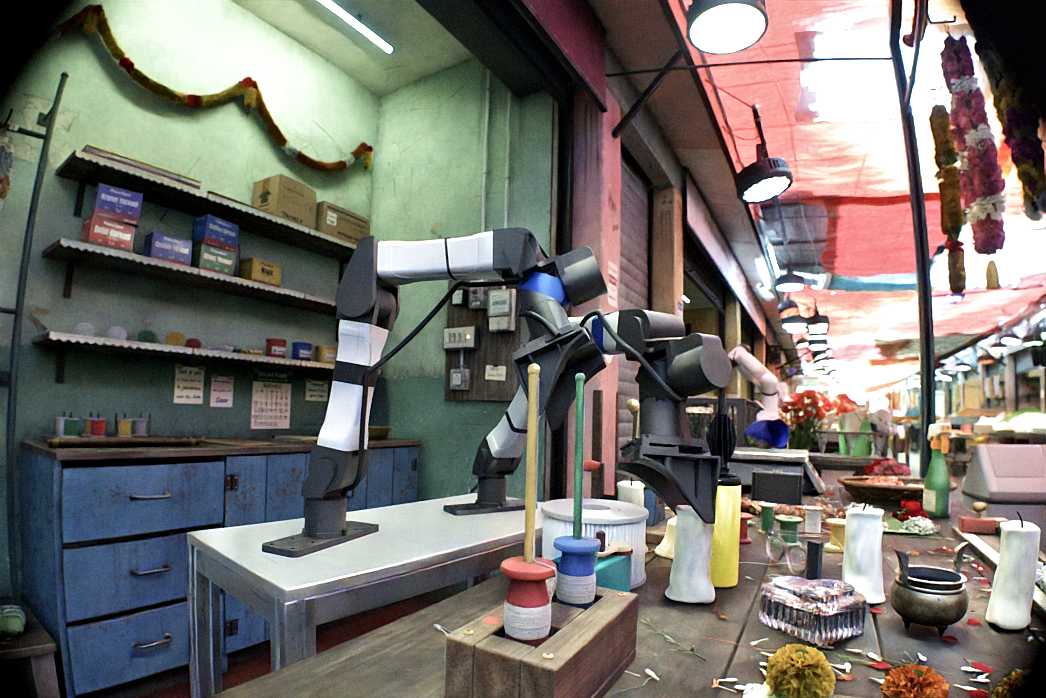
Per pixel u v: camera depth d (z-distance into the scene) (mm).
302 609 579
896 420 19384
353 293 748
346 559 690
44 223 1542
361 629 2115
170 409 1947
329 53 2505
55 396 1593
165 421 1929
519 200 2346
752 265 5321
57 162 1559
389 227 2782
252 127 2225
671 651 475
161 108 1868
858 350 11680
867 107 2432
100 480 1341
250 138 2220
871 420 2316
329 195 2617
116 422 1697
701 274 4554
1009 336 6880
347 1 2140
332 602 607
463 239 734
